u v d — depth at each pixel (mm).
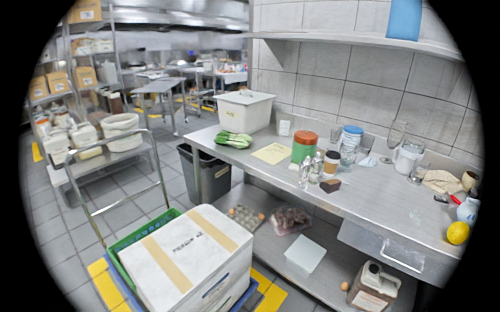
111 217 1693
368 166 946
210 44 7497
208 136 1207
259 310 1120
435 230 596
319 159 769
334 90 1136
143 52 5507
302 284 1053
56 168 1691
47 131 1751
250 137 1110
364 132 1091
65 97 2555
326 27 1034
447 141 862
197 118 4108
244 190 1759
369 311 870
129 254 754
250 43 1363
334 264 1160
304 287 1040
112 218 1684
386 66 929
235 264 830
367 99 1042
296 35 897
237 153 1030
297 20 1114
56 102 4310
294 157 929
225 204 1597
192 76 6323
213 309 821
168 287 655
